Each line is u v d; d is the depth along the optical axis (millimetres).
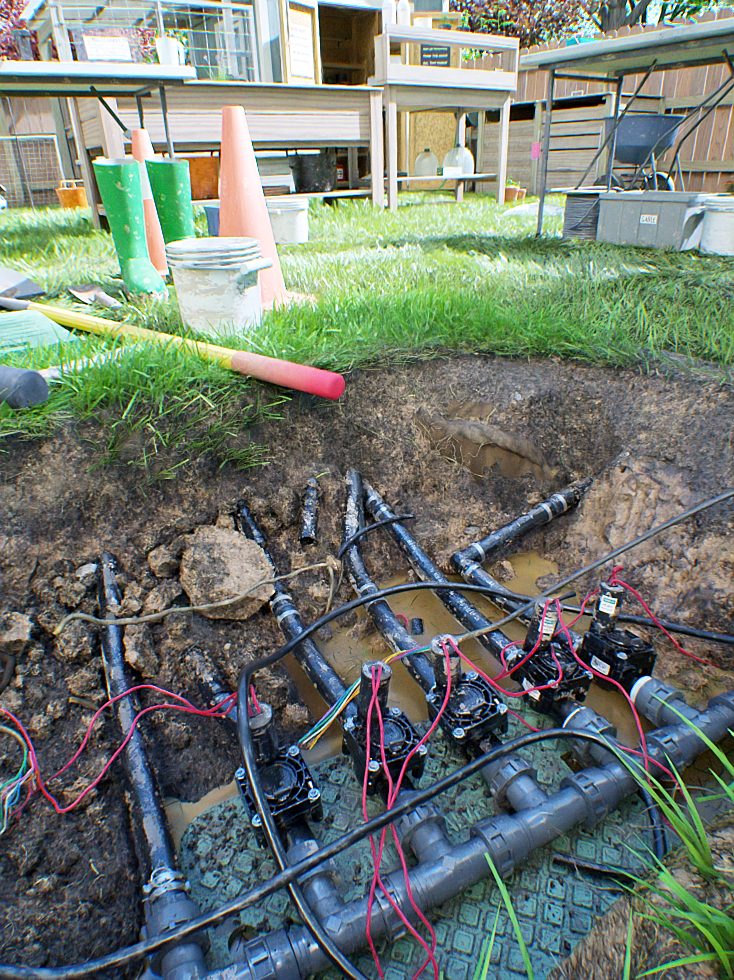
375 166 4127
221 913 495
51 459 903
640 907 311
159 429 988
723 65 5324
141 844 592
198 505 1023
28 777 672
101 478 949
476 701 693
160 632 860
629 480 1010
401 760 632
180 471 1005
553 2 9910
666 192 2619
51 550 900
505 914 562
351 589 995
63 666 805
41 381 956
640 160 3679
